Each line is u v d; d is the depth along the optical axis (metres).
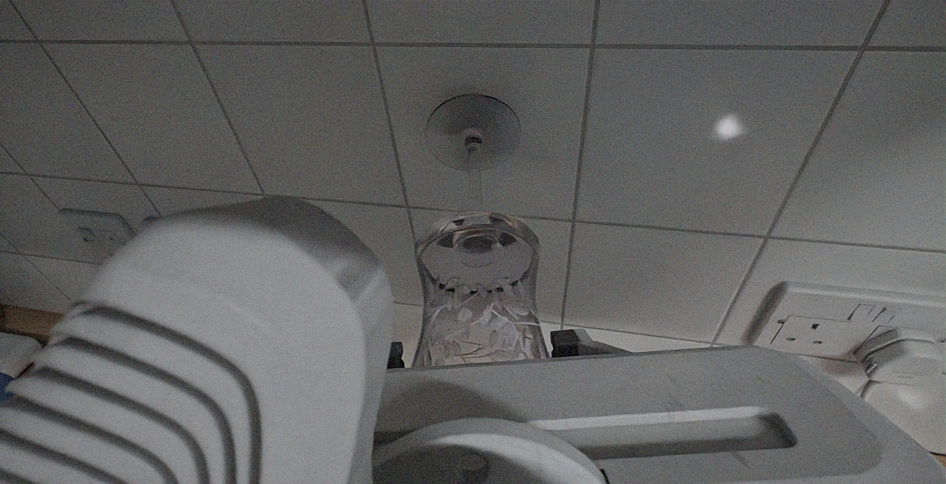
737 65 0.278
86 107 0.417
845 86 0.273
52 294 0.705
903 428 0.486
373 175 0.400
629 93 0.303
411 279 0.490
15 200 0.547
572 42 0.289
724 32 0.267
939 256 0.337
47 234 0.586
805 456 0.092
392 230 0.443
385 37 0.312
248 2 0.316
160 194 0.481
